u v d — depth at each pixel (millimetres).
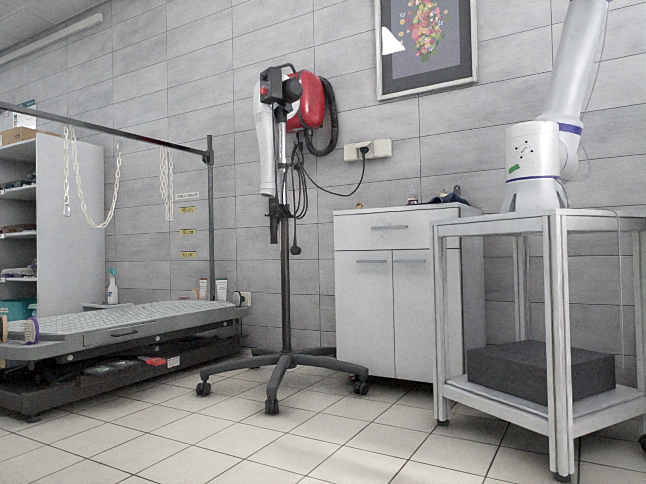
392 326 1830
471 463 1221
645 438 1244
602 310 1854
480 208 2097
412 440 1376
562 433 1102
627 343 1811
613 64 1840
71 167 3272
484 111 2090
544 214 1139
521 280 1681
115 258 3424
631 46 1810
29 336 1617
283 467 1222
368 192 2381
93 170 3418
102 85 3515
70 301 3238
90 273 3374
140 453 1328
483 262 2081
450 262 1715
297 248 1910
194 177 3015
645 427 1321
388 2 2321
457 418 1546
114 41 3444
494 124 2068
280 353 1948
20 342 1667
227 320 2459
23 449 1373
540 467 1191
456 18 2148
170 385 2010
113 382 1861
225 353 2435
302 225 2586
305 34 2583
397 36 2296
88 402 1801
